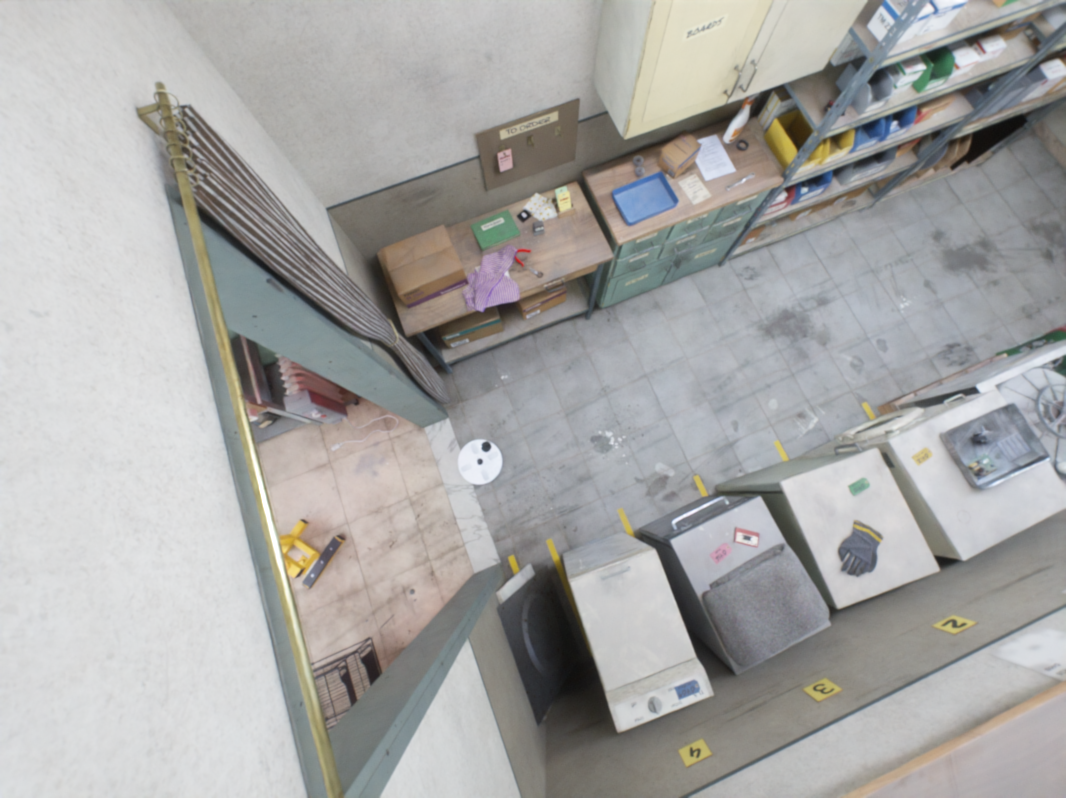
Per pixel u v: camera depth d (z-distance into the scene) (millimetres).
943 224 3200
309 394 2333
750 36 1484
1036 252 3143
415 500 2753
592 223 2243
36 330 448
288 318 1178
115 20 822
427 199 2024
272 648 593
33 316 451
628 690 1724
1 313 422
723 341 2994
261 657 568
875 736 1277
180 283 705
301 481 2784
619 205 2150
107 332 532
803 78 2034
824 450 2526
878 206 3239
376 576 2649
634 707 1680
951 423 2000
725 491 2601
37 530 381
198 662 480
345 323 1357
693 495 2753
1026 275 3101
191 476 572
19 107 535
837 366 2949
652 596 1813
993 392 2033
